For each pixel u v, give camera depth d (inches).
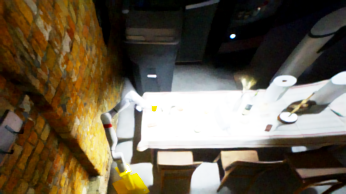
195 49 150.19
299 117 86.16
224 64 154.34
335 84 83.04
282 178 102.66
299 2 185.41
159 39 101.35
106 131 66.47
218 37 148.96
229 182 102.46
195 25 138.11
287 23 176.89
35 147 52.42
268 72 151.50
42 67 49.46
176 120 87.11
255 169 81.11
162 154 91.89
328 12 173.27
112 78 120.15
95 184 92.23
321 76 142.92
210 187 101.27
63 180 67.24
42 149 55.88
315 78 142.70
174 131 84.21
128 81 153.24
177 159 90.63
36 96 49.77
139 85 132.05
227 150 91.79
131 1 133.23
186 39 144.35
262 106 87.20
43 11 55.59
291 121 83.35
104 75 103.58
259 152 112.17
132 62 118.75
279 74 135.04
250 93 96.30
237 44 142.45
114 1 139.13
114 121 119.81
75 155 77.45
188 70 158.47
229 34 137.25
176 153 92.02
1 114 42.19
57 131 62.88
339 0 176.59
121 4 147.59
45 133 56.58
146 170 108.26
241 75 151.95
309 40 121.00
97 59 93.09
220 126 83.00
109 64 114.32
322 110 87.28
